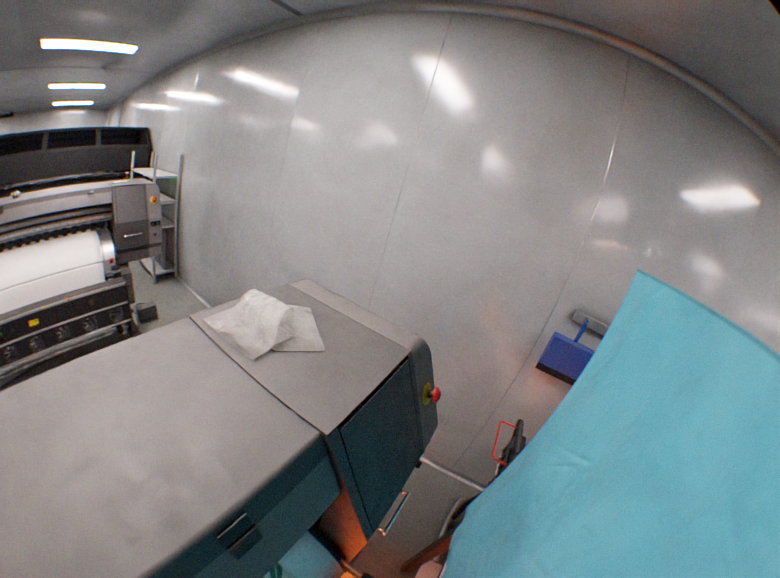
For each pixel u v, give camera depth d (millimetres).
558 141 1016
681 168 722
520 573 278
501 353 1420
